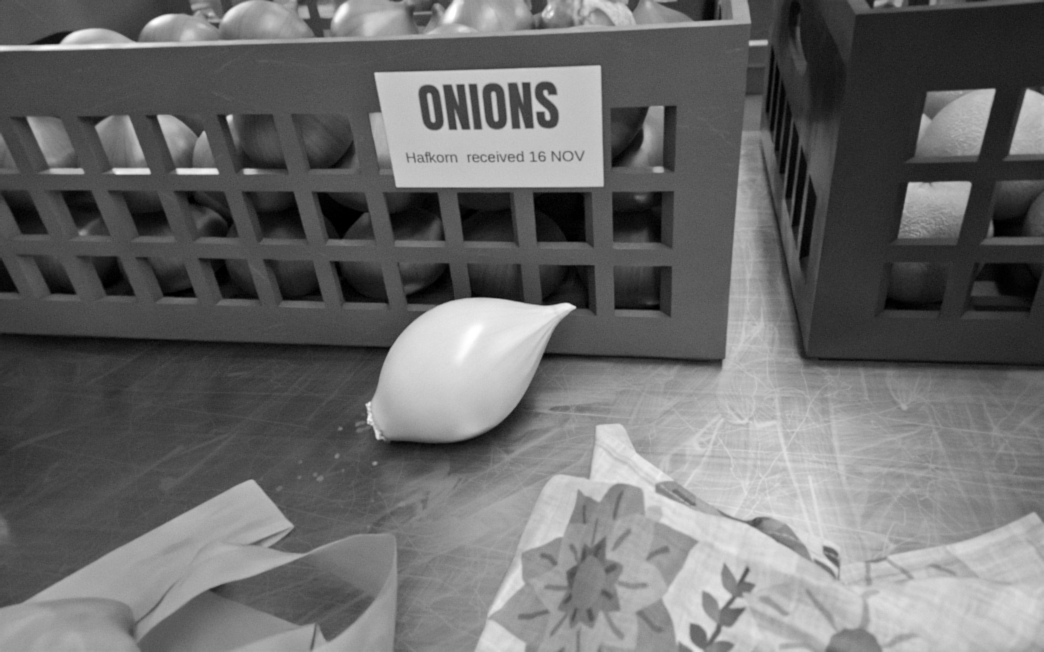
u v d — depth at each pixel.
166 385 0.497
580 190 0.414
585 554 0.318
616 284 0.474
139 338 0.541
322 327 0.497
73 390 0.501
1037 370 0.438
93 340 0.546
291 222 0.524
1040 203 0.453
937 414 0.417
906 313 0.432
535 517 0.357
